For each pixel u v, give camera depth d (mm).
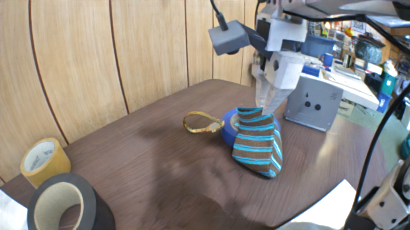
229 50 148
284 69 151
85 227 93
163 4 347
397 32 1567
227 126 275
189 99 426
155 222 150
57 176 136
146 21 334
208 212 164
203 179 208
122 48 316
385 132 1177
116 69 324
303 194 168
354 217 59
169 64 442
